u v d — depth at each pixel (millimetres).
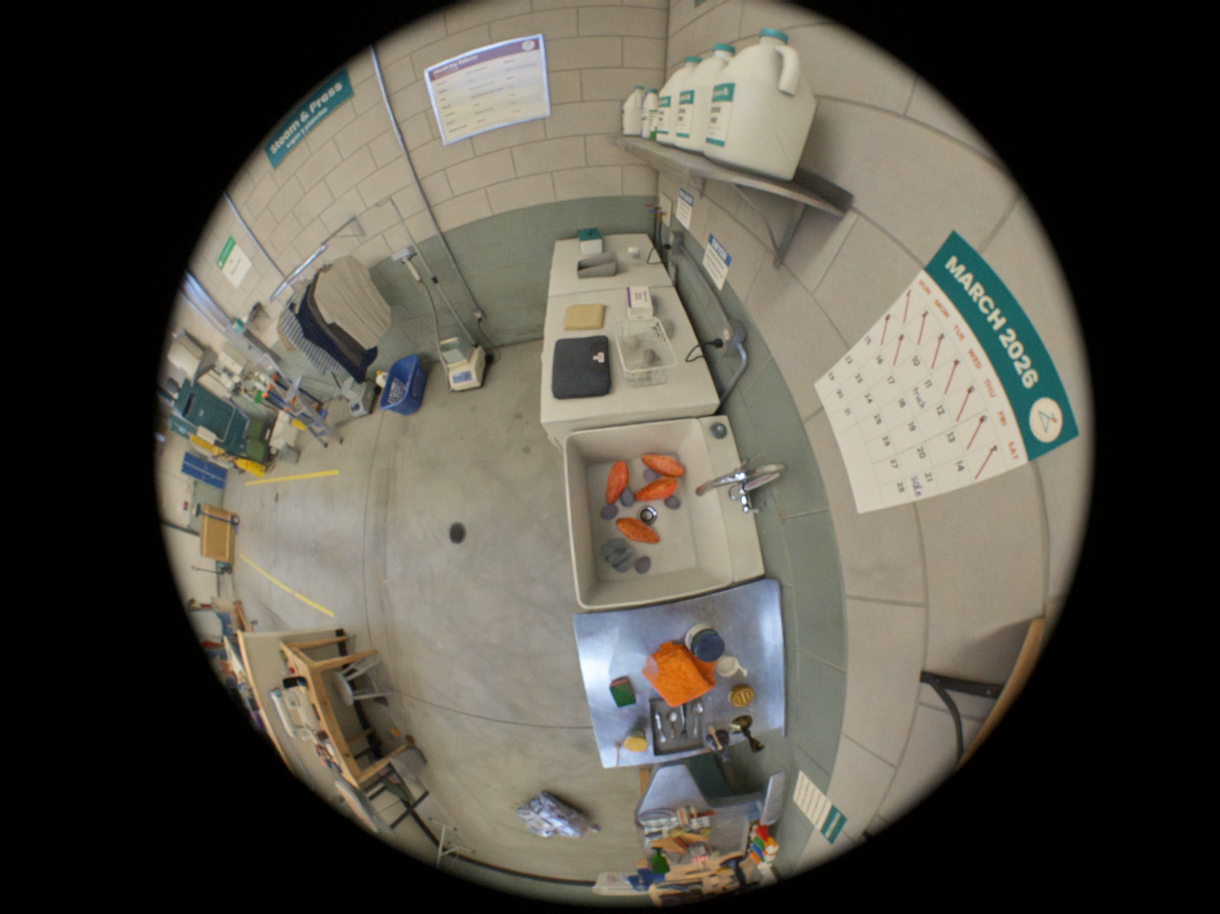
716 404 829
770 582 613
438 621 1241
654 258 1189
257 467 1375
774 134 150
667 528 1022
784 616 543
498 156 715
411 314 1519
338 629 977
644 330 877
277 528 1260
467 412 1886
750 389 703
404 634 1152
